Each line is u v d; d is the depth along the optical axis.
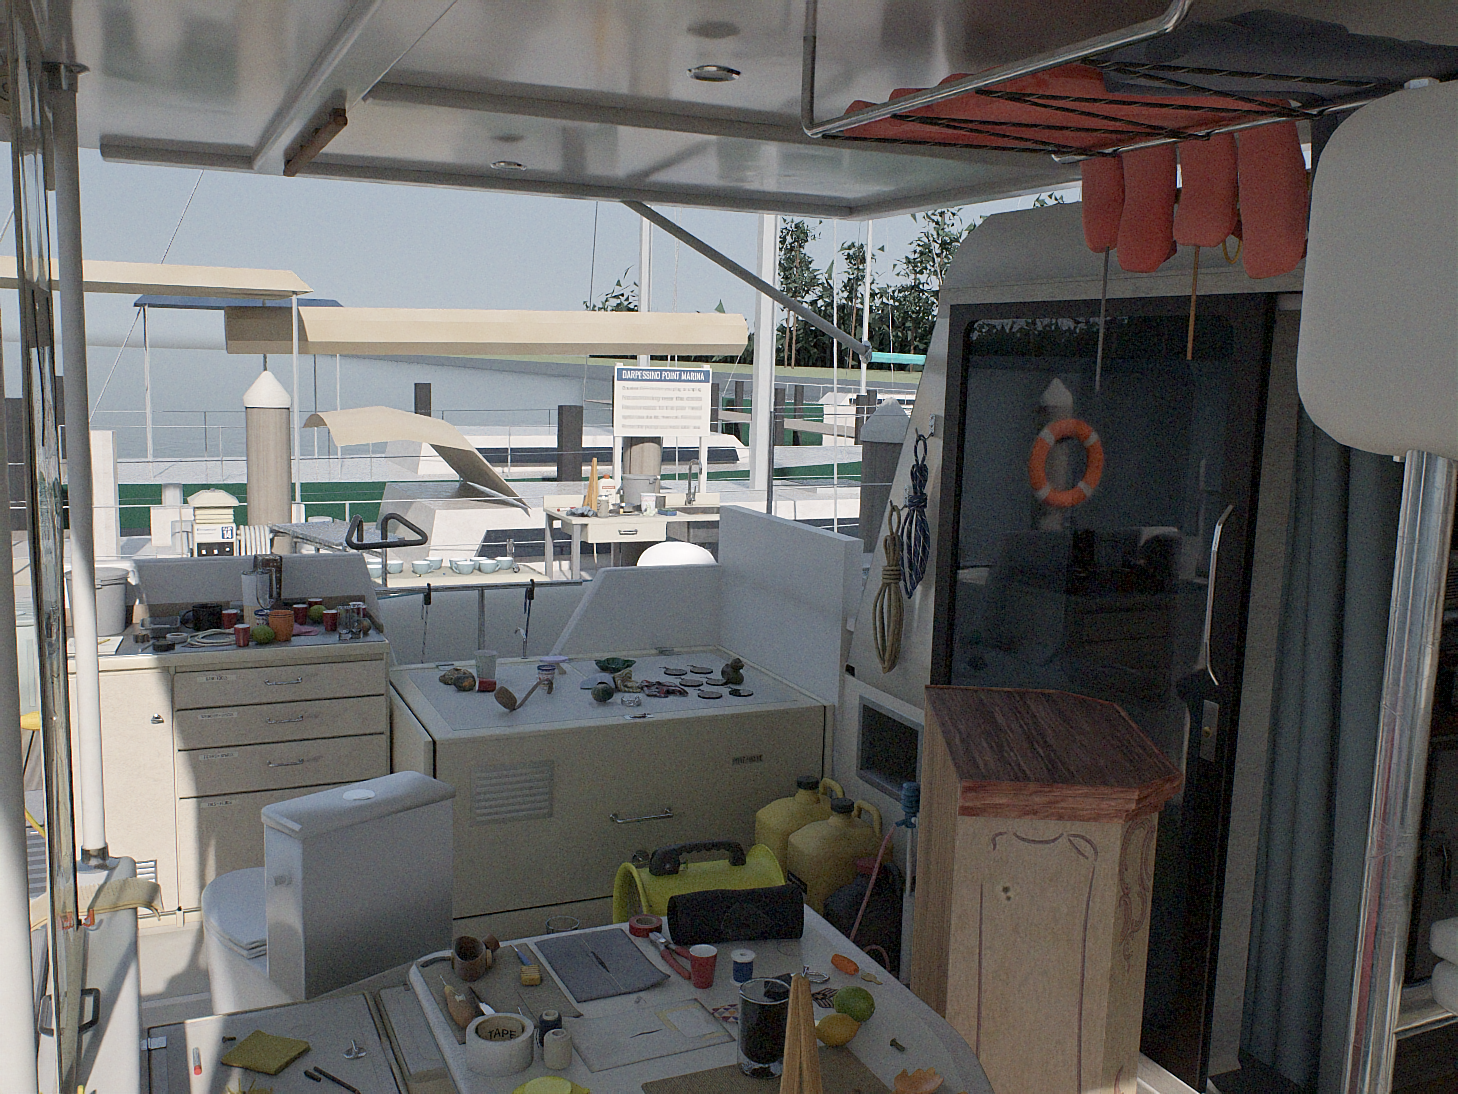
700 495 7.838
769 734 4.268
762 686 4.541
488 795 3.906
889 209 3.808
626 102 2.433
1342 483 2.816
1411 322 0.629
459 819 3.884
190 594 4.386
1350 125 0.668
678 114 2.539
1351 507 2.743
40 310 1.765
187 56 2.152
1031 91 1.554
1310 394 0.690
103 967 2.077
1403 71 1.464
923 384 3.852
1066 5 1.689
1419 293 0.625
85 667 2.402
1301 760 2.902
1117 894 2.387
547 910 4.041
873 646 4.162
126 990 2.008
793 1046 1.660
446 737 3.843
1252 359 2.667
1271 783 3.002
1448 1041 3.575
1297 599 2.895
